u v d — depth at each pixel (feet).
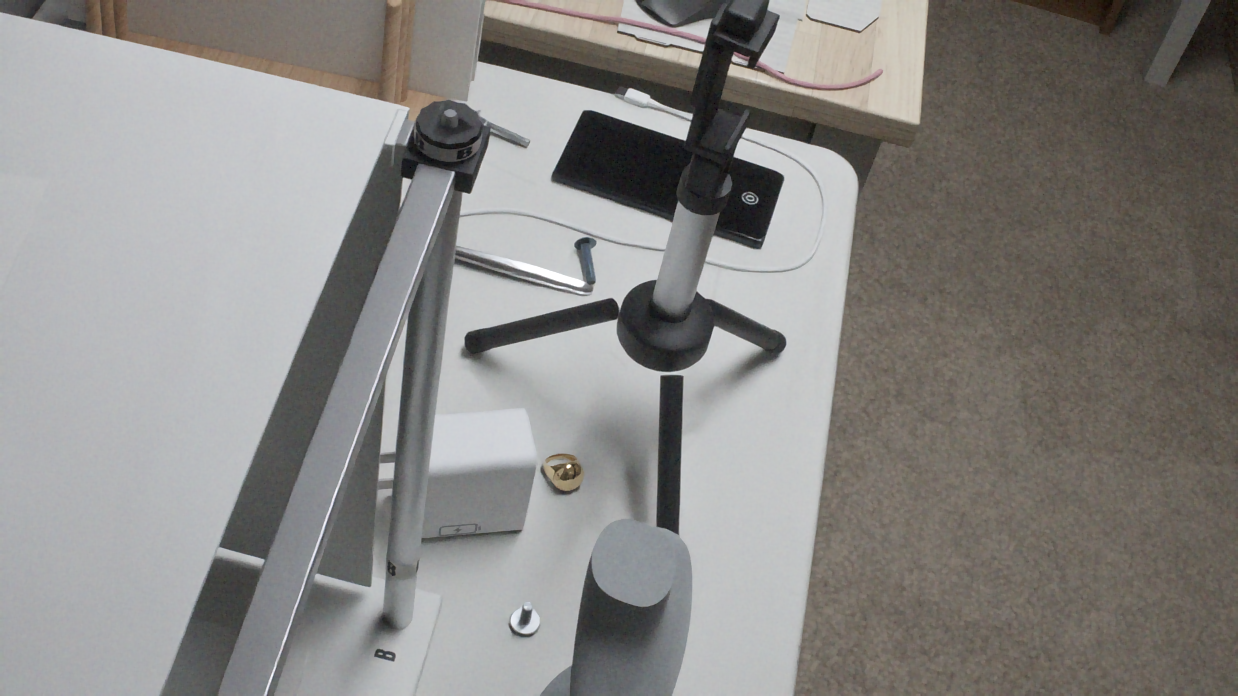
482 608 2.773
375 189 1.976
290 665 2.589
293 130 1.806
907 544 6.001
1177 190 7.637
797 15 3.991
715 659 2.786
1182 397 6.742
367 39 3.440
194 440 1.515
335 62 3.498
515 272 3.264
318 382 2.290
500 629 2.752
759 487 3.044
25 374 1.527
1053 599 5.946
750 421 3.143
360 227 2.032
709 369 3.210
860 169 4.043
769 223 3.478
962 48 8.046
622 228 3.420
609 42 3.811
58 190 1.688
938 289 6.899
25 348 1.547
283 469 2.474
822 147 4.012
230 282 1.648
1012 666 5.723
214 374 1.569
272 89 1.844
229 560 2.705
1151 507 6.317
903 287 6.870
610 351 3.196
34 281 1.603
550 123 3.592
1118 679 5.757
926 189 7.301
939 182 7.348
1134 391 6.715
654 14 3.880
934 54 7.970
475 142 1.830
